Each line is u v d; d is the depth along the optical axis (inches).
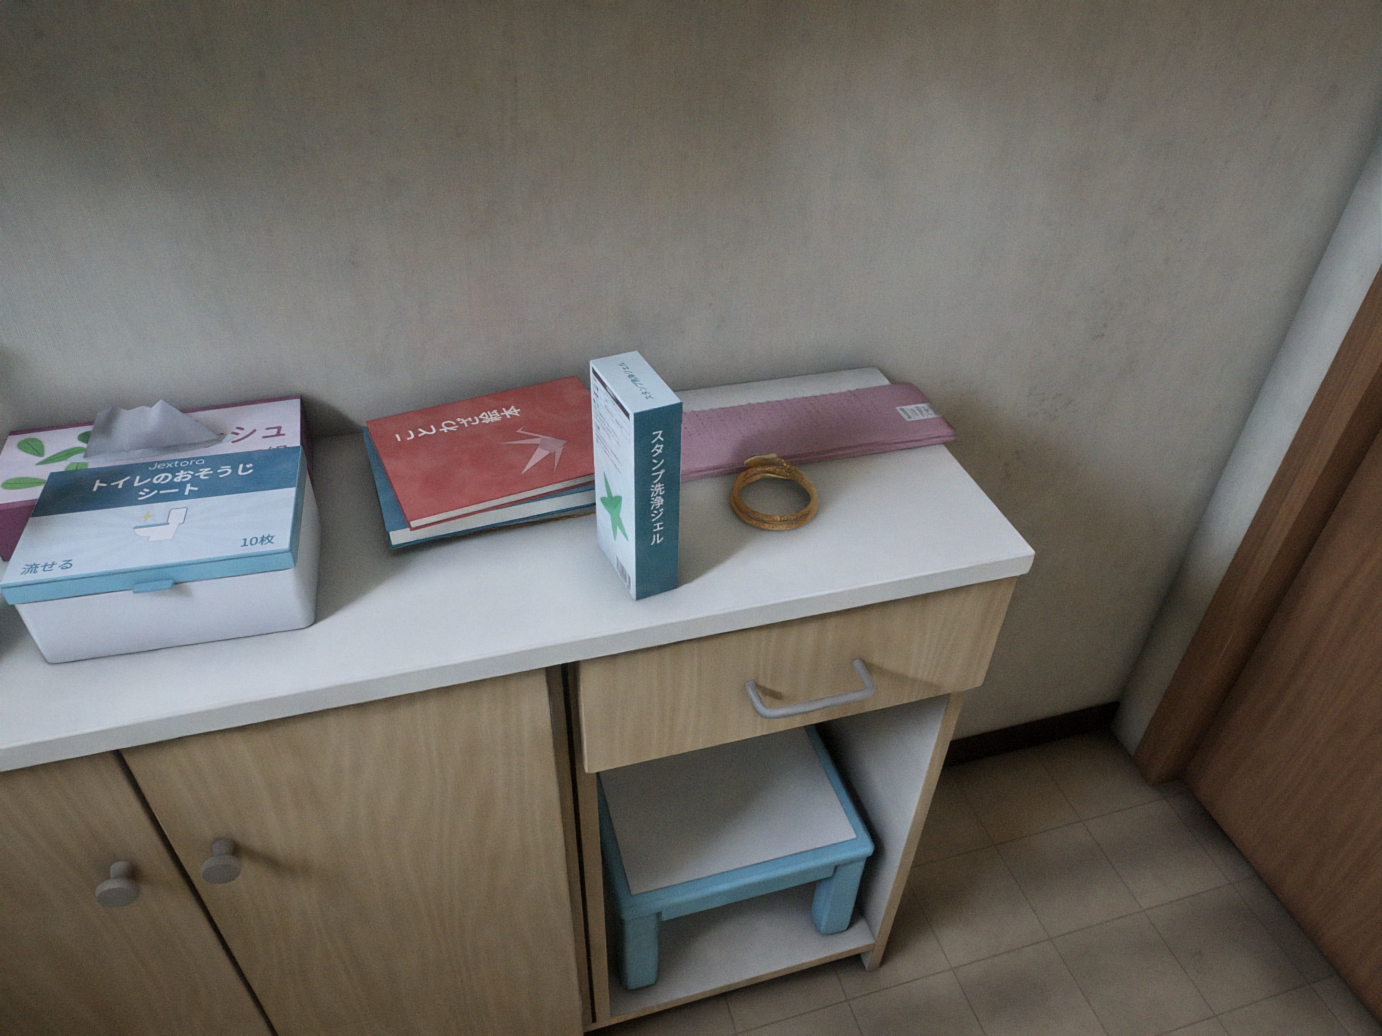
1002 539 33.42
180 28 27.62
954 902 57.53
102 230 30.28
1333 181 43.58
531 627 29.40
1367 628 49.35
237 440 33.00
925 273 40.30
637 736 33.51
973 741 64.03
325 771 30.10
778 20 32.27
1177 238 43.02
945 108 35.96
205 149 29.72
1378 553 48.08
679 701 32.99
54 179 29.04
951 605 34.07
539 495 32.15
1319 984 54.34
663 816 48.08
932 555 32.64
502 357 37.07
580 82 31.68
